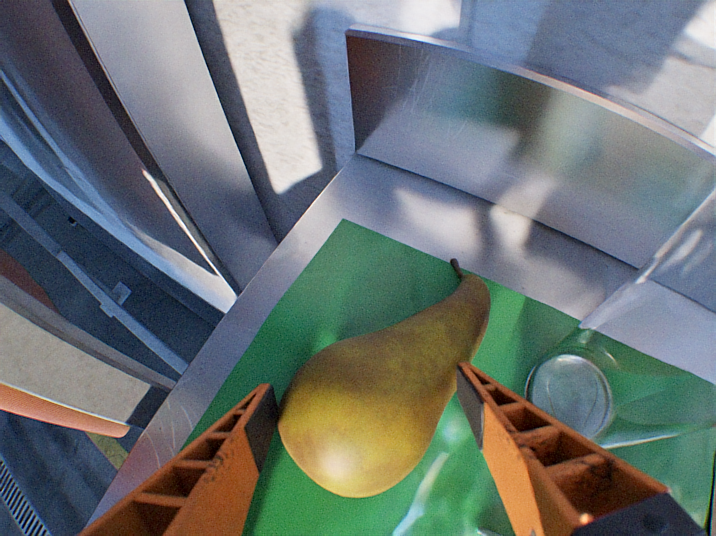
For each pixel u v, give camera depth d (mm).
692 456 134
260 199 437
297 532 138
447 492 145
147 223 467
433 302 196
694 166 127
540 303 191
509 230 221
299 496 148
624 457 142
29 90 303
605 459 61
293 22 202
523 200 213
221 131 304
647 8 99
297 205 401
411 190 242
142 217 455
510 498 77
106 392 179
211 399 175
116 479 150
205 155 301
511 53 155
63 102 269
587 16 118
